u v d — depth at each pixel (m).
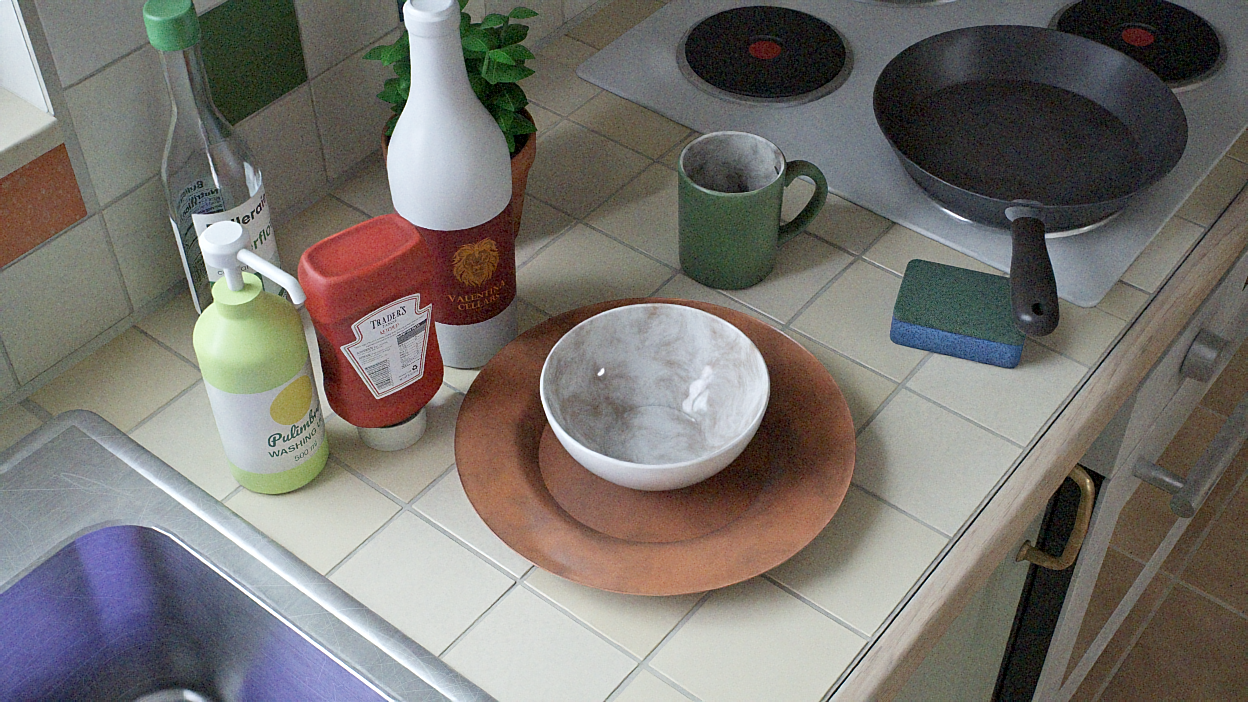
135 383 1.097
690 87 1.345
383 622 0.943
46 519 1.005
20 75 1.005
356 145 1.260
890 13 1.429
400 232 0.961
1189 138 1.288
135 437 1.060
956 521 1.003
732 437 1.014
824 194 1.153
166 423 1.069
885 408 1.076
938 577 0.970
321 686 0.965
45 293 1.067
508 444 1.026
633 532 0.990
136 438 1.059
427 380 1.026
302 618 0.947
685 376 1.056
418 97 0.965
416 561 0.982
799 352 1.081
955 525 1.001
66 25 0.982
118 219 1.090
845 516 1.006
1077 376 1.098
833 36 1.387
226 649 1.039
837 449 1.016
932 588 0.964
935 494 1.020
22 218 1.022
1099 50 1.300
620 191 1.252
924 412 1.073
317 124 1.214
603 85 1.350
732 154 1.161
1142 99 1.271
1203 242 1.203
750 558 0.953
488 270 1.044
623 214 1.231
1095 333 1.129
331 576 0.973
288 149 1.198
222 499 1.020
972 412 1.073
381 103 1.262
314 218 1.229
